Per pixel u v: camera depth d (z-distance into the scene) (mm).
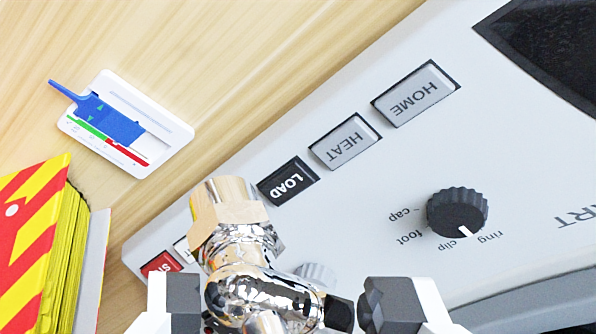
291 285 163
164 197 348
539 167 227
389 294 151
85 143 319
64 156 330
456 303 270
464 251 255
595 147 218
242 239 174
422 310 146
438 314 144
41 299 284
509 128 224
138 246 349
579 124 216
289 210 286
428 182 247
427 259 264
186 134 303
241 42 264
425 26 221
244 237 174
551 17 205
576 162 222
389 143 247
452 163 239
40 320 278
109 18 267
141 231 353
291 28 255
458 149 235
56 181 318
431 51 223
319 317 166
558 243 238
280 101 284
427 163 244
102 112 301
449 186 244
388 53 231
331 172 266
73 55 285
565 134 219
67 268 308
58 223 315
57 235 313
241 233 174
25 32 280
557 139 221
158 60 278
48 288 283
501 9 208
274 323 153
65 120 310
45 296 287
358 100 244
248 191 189
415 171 248
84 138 317
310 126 260
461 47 218
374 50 239
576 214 230
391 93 233
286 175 273
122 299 439
